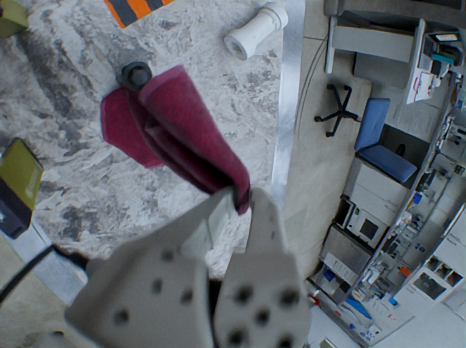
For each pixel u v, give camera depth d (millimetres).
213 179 126
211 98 286
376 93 2219
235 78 291
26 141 170
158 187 304
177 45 224
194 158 128
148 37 201
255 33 236
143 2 176
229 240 468
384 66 1572
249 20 256
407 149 2619
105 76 196
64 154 205
